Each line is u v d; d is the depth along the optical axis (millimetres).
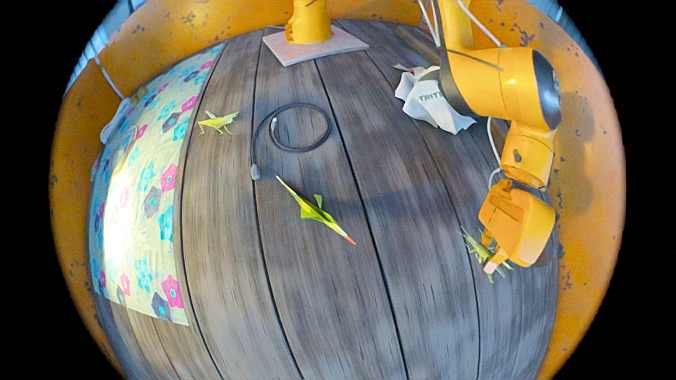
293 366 190
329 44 483
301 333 219
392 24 680
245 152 330
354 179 337
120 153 313
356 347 212
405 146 353
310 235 280
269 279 261
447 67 169
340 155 336
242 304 228
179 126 354
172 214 270
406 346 211
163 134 344
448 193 325
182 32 400
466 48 148
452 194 320
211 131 348
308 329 222
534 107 86
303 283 251
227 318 214
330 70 440
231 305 225
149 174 297
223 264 250
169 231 256
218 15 431
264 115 366
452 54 157
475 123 409
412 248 279
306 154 333
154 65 451
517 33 221
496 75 110
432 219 299
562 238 252
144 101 418
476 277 257
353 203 303
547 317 167
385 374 187
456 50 151
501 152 366
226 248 261
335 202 302
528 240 102
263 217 286
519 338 172
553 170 302
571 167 212
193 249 252
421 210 305
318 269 261
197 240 259
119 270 184
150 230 249
